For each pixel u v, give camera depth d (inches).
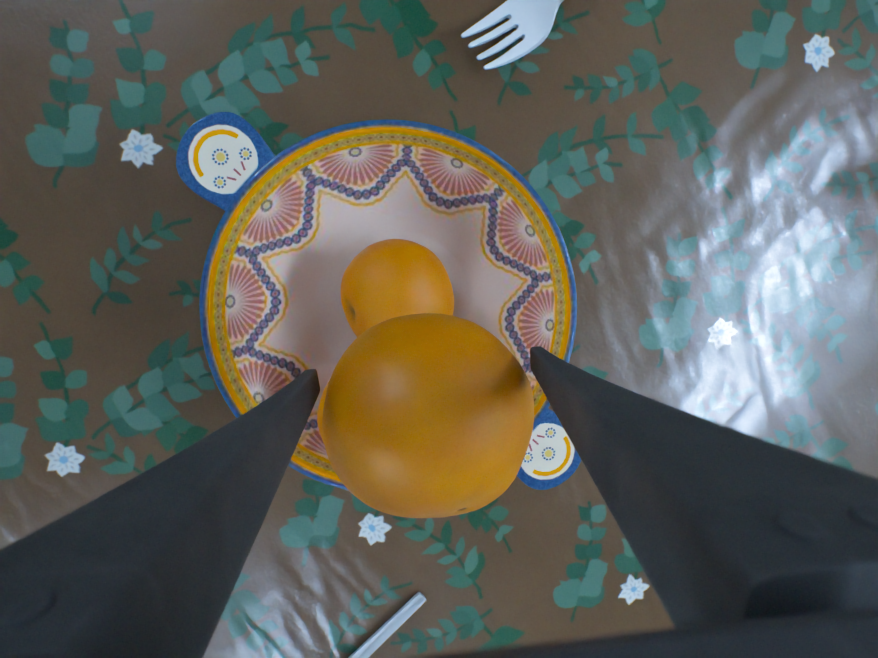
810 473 2.56
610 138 13.37
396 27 12.48
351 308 10.97
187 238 12.53
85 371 12.64
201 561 2.83
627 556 14.87
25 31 11.63
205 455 3.58
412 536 14.08
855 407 15.10
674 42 13.25
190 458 3.55
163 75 12.04
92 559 2.41
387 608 14.25
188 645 2.61
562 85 13.07
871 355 14.95
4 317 12.29
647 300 14.01
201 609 2.78
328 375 12.70
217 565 3.02
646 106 13.37
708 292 14.17
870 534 2.09
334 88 12.49
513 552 14.46
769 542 2.10
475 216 12.02
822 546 2.05
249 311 11.25
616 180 13.52
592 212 13.55
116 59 11.90
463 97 12.84
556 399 4.88
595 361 14.05
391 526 13.98
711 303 14.22
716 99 13.55
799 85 13.75
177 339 12.79
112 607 2.14
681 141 13.58
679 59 13.32
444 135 10.07
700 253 14.01
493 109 12.96
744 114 13.68
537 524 14.44
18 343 12.40
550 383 5.08
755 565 2.02
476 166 10.67
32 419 12.64
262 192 10.13
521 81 12.95
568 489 14.42
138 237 12.41
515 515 14.34
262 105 12.36
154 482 3.21
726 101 13.58
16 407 12.57
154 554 2.47
